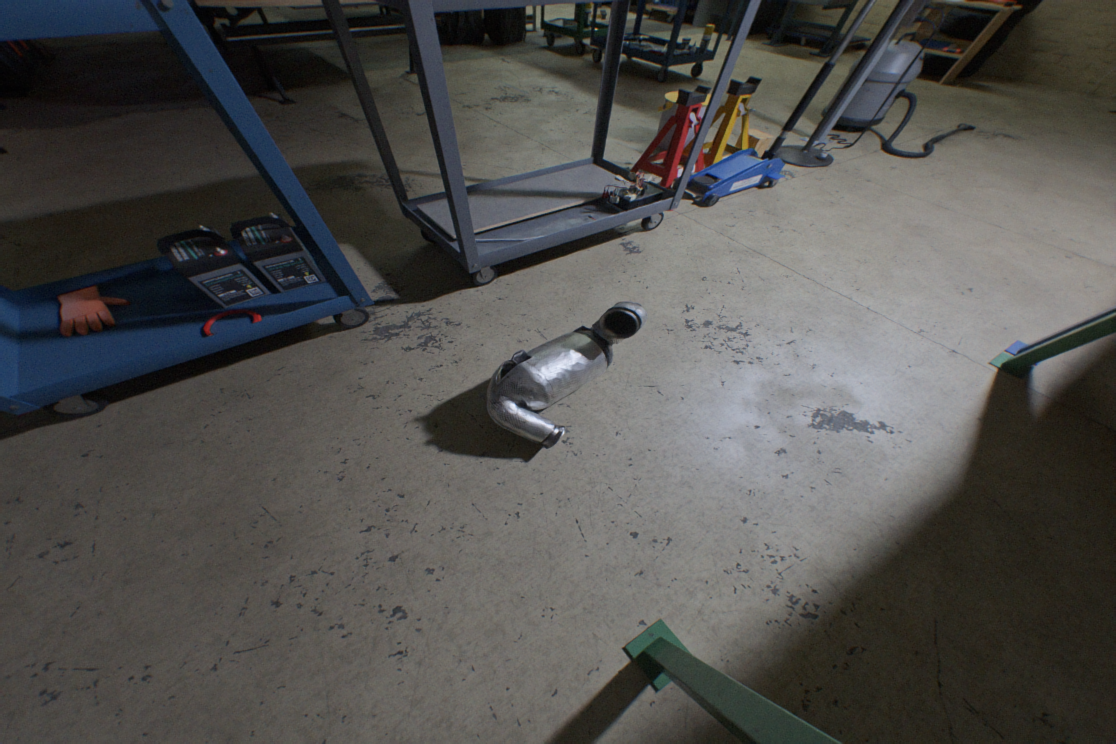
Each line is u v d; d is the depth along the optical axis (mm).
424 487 864
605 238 1530
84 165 1827
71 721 609
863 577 768
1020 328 1248
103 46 3208
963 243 1568
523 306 1260
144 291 1069
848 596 746
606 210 1413
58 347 932
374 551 777
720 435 968
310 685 643
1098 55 2866
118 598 716
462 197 942
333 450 917
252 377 1050
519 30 3582
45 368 890
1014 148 2237
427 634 692
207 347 926
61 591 721
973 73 3183
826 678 665
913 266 1456
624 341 1169
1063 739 622
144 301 1043
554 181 1491
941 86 3028
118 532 789
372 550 778
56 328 972
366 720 617
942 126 2445
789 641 697
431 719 620
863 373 1110
